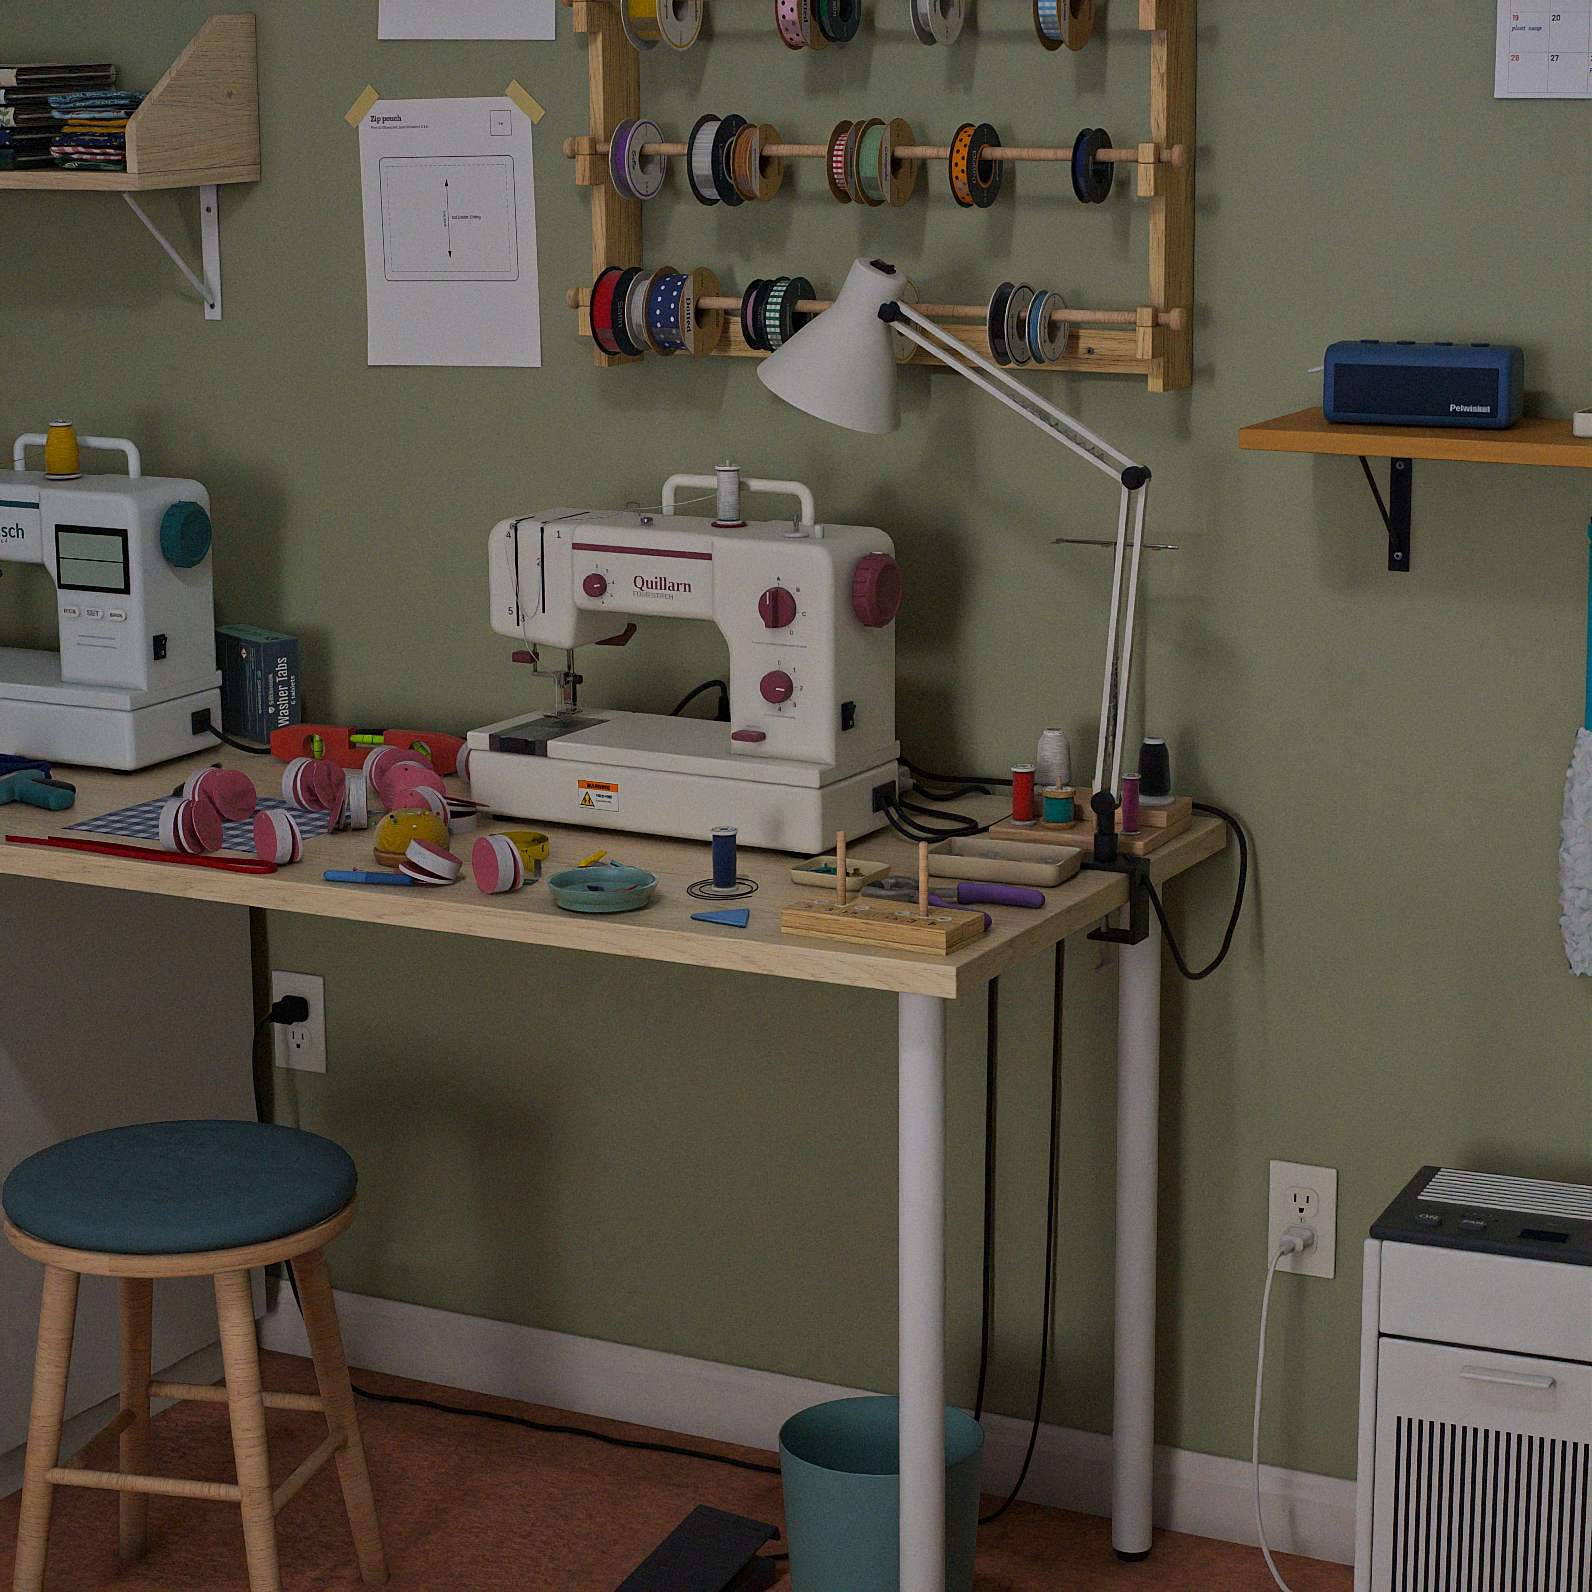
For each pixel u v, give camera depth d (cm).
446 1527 371.7
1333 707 345.6
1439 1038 347.0
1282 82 336.1
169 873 335.4
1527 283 328.9
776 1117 384.0
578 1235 399.0
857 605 333.5
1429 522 337.6
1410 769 343.2
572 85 371.7
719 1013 384.8
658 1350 396.8
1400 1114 350.4
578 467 380.1
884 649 340.9
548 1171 399.3
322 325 391.9
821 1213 383.6
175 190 397.7
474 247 380.9
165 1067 394.5
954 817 350.7
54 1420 336.6
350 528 395.3
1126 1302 356.0
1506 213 328.6
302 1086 413.2
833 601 331.6
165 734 377.2
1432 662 340.1
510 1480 383.5
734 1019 384.1
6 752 380.4
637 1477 384.0
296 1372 414.2
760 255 365.2
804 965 305.1
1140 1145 352.3
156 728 375.7
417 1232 409.5
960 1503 328.2
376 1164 410.4
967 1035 371.2
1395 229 333.8
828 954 303.7
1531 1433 315.6
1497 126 327.4
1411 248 333.4
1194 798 354.3
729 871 323.7
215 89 383.3
